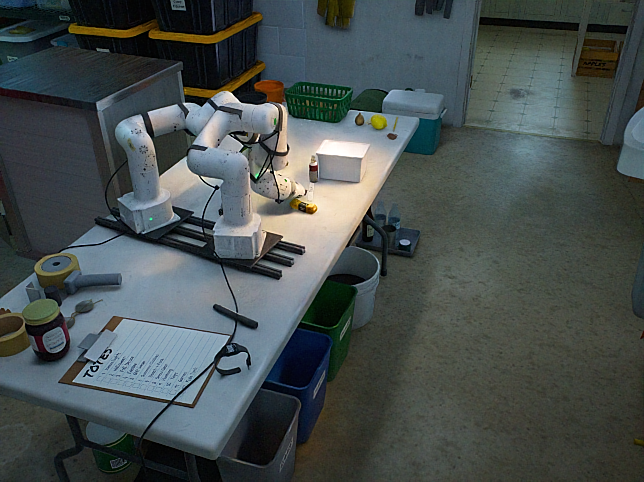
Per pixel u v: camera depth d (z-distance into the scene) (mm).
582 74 5358
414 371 2366
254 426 1969
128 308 1540
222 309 1509
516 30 6725
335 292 2376
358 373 2360
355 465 2009
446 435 2108
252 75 4417
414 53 4271
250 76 4389
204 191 2065
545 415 2178
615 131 4069
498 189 3618
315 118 2585
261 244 1720
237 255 1669
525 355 2434
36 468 2017
